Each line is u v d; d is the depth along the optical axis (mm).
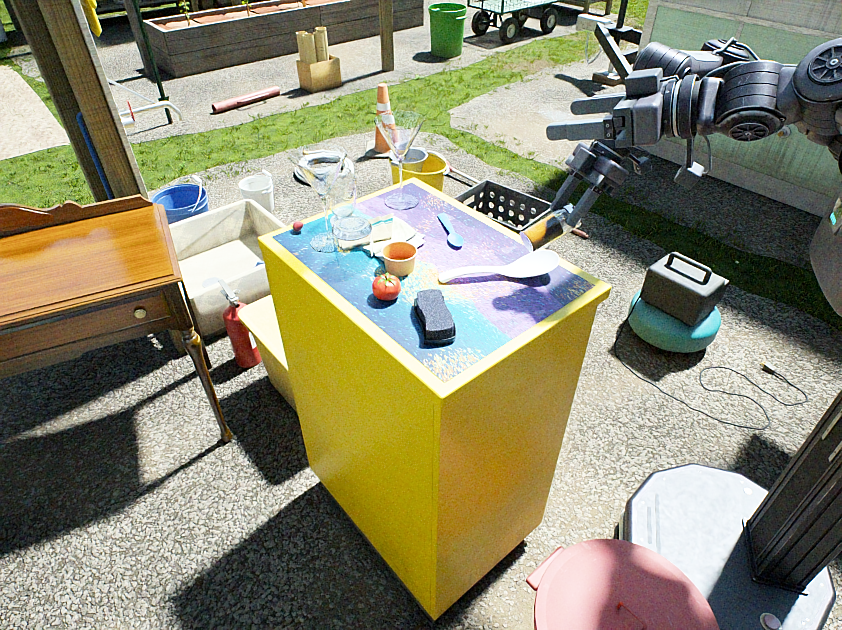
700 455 2028
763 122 592
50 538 1784
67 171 3752
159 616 1606
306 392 1521
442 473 1075
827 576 1438
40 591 1659
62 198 3471
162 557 1738
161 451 2038
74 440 2075
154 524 1821
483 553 1492
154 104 2126
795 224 3245
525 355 1055
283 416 2162
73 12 1599
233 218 2907
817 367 2367
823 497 1190
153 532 1800
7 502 1881
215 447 2052
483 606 1628
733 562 1464
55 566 1716
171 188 3048
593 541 1327
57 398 2230
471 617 1605
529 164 3842
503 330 1045
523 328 1049
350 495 1623
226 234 2927
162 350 2440
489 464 1208
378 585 1674
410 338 1028
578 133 676
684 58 911
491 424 1110
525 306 1099
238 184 3610
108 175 1903
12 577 1690
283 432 2104
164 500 1887
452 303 1105
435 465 1059
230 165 3769
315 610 1619
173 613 1612
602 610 1189
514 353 1011
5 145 4060
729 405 2207
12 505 1872
